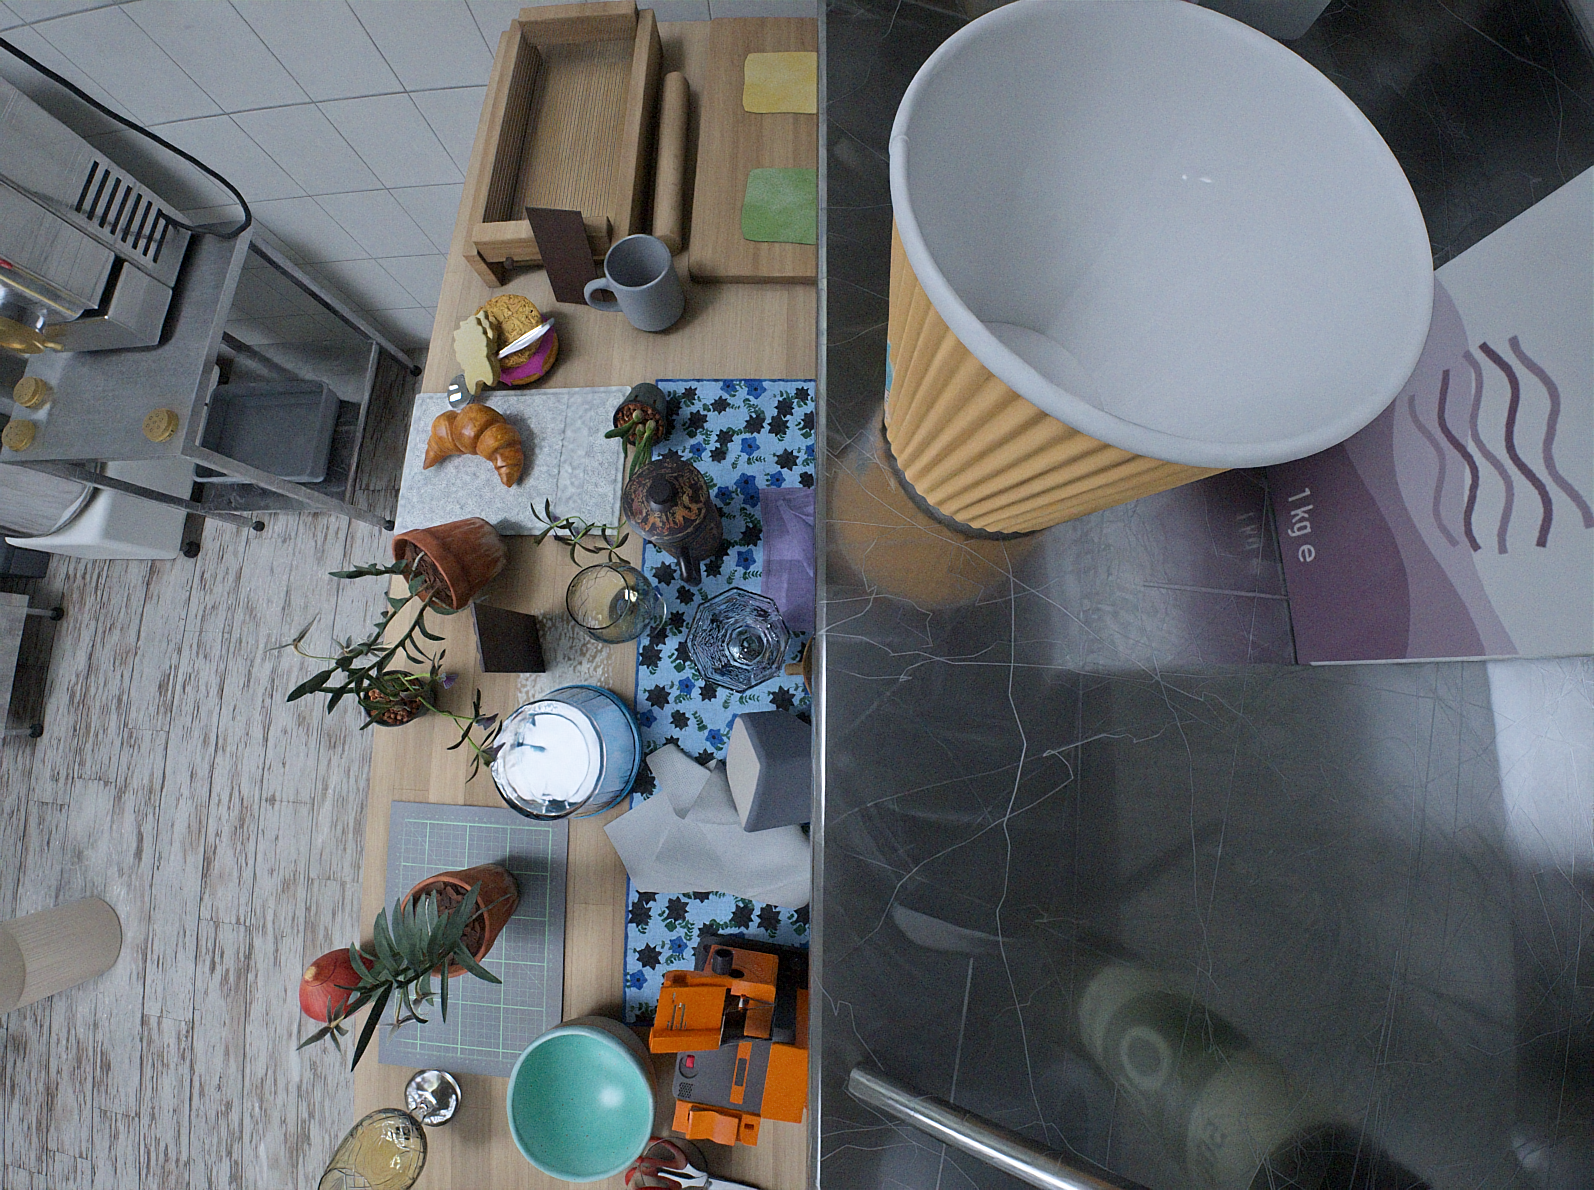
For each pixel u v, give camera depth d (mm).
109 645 1490
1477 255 91
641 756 572
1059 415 67
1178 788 135
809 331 664
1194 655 141
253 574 1529
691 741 581
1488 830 132
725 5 753
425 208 1117
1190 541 146
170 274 974
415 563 523
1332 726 138
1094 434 66
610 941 547
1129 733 138
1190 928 129
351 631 1500
